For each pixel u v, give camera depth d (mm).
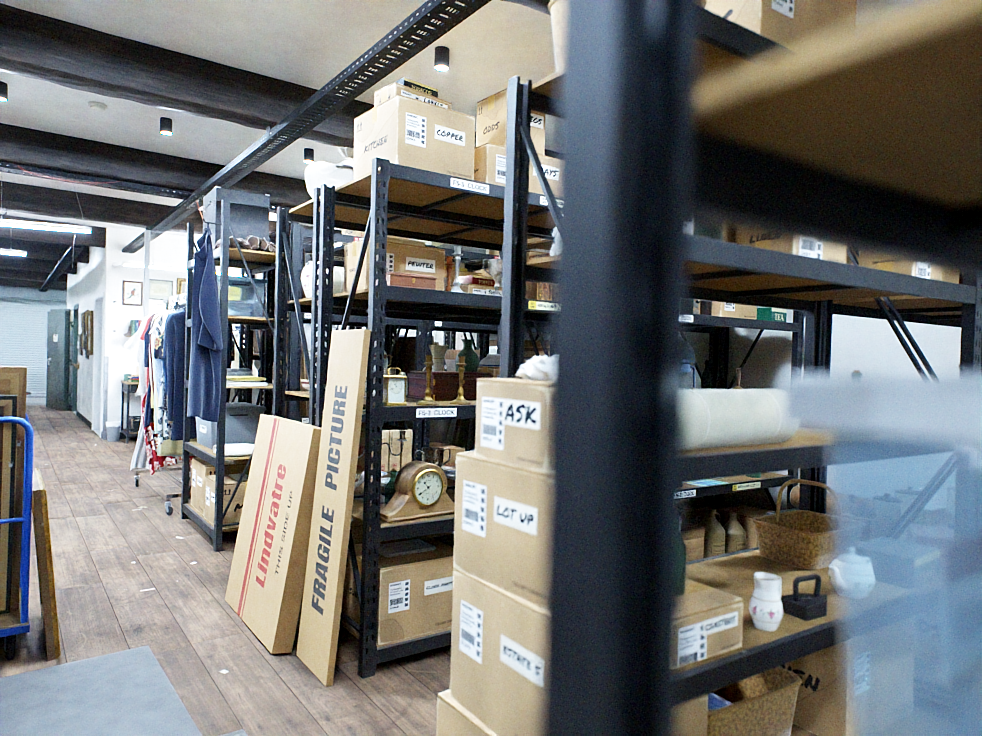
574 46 338
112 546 4623
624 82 318
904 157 417
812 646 1874
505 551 1643
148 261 8090
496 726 1648
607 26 319
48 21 3733
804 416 365
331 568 2810
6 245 11328
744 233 1986
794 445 1868
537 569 1548
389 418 2851
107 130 5596
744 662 1703
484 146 3170
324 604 2830
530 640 1542
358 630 2894
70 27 3788
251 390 5658
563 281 341
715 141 381
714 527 4226
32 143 5649
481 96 4592
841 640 1957
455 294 3017
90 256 11798
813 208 437
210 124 5344
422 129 2947
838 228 454
